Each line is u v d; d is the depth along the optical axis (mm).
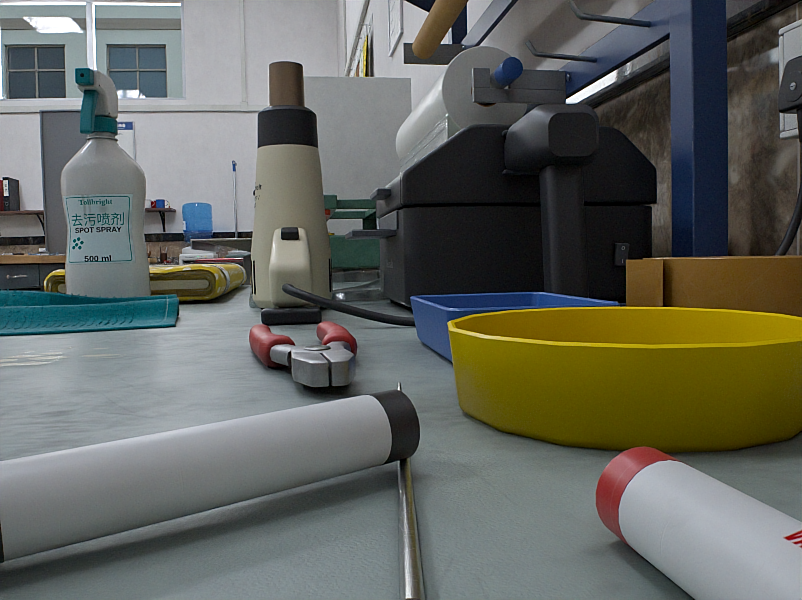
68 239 697
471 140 569
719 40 541
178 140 6129
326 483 149
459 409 219
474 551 113
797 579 70
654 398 160
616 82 811
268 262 638
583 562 107
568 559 108
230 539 119
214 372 302
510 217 579
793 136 479
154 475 117
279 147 635
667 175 725
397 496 140
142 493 115
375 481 150
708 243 552
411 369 299
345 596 98
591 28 937
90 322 539
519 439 181
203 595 99
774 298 310
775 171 555
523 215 581
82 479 110
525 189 580
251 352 366
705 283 323
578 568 105
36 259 3250
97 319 545
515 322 267
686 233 559
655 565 98
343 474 145
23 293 577
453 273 575
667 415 160
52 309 540
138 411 225
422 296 396
